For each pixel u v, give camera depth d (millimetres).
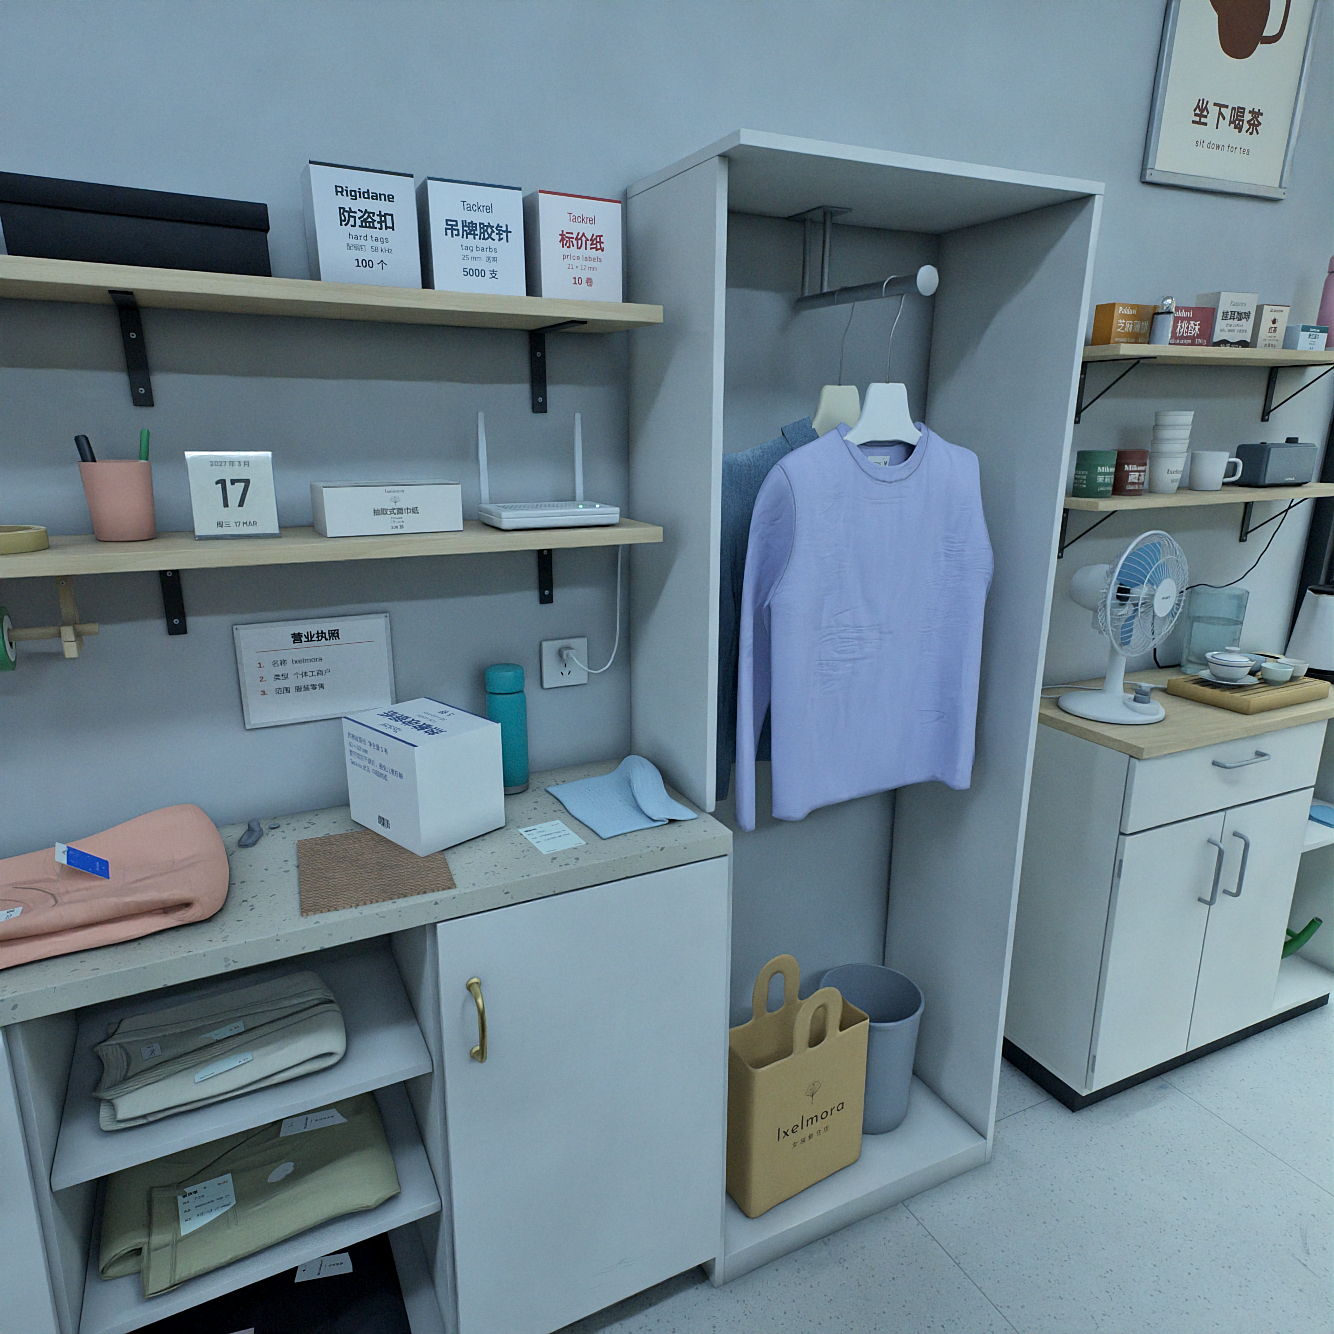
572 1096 1429
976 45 1740
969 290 1739
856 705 1602
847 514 1497
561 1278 1505
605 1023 1424
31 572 1093
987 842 1858
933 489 1560
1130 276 2050
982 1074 1954
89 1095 1279
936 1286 1711
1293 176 2199
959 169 1364
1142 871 1947
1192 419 2251
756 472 1561
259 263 1137
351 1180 1381
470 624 1567
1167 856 1974
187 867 1250
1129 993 2031
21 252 1034
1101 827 1942
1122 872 1917
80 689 1336
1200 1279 1739
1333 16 2128
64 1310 1178
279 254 1317
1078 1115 2125
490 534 1334
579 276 1375
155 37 1205
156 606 1353
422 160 1370
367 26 1302
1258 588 2529
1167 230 2065
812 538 1465
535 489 1562
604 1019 1421
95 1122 1231
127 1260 1306
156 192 1073
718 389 1341
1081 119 1888
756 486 1566
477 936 1288
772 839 1980
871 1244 1792
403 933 1464
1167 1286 1724
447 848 1387
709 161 1277
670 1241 1595
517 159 1428
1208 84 2005
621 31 1453
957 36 1718
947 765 1683
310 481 1403
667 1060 1497
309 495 1407
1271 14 2035
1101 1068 2050
